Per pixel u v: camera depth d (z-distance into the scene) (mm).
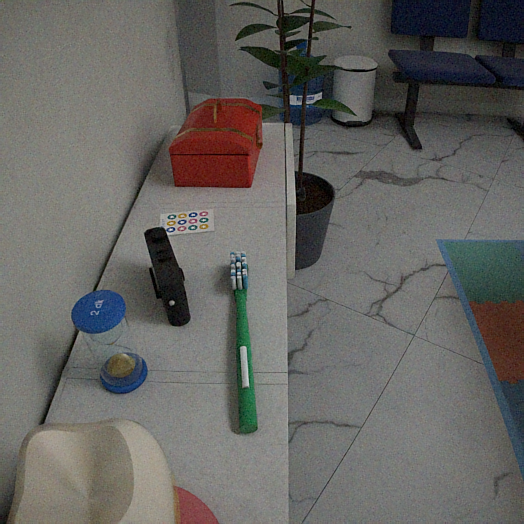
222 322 642
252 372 556
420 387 1263
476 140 2503
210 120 921
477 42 2515
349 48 2587
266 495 452
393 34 2518
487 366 1304
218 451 492
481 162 2294
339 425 1181
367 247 1755
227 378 569
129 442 288
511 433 1128
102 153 753
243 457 486
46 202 565
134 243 786
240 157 871
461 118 2754
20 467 279
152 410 533
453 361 1328
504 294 1531
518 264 1652
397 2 2306
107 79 757
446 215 1916
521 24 2321
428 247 1749
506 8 2278
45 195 562
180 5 2554
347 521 982
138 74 929
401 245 1761
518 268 1635
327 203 1560
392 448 1122
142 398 546
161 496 283
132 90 896
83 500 284
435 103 2785
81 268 678
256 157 977
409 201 2002
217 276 716
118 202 839
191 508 424
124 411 531
